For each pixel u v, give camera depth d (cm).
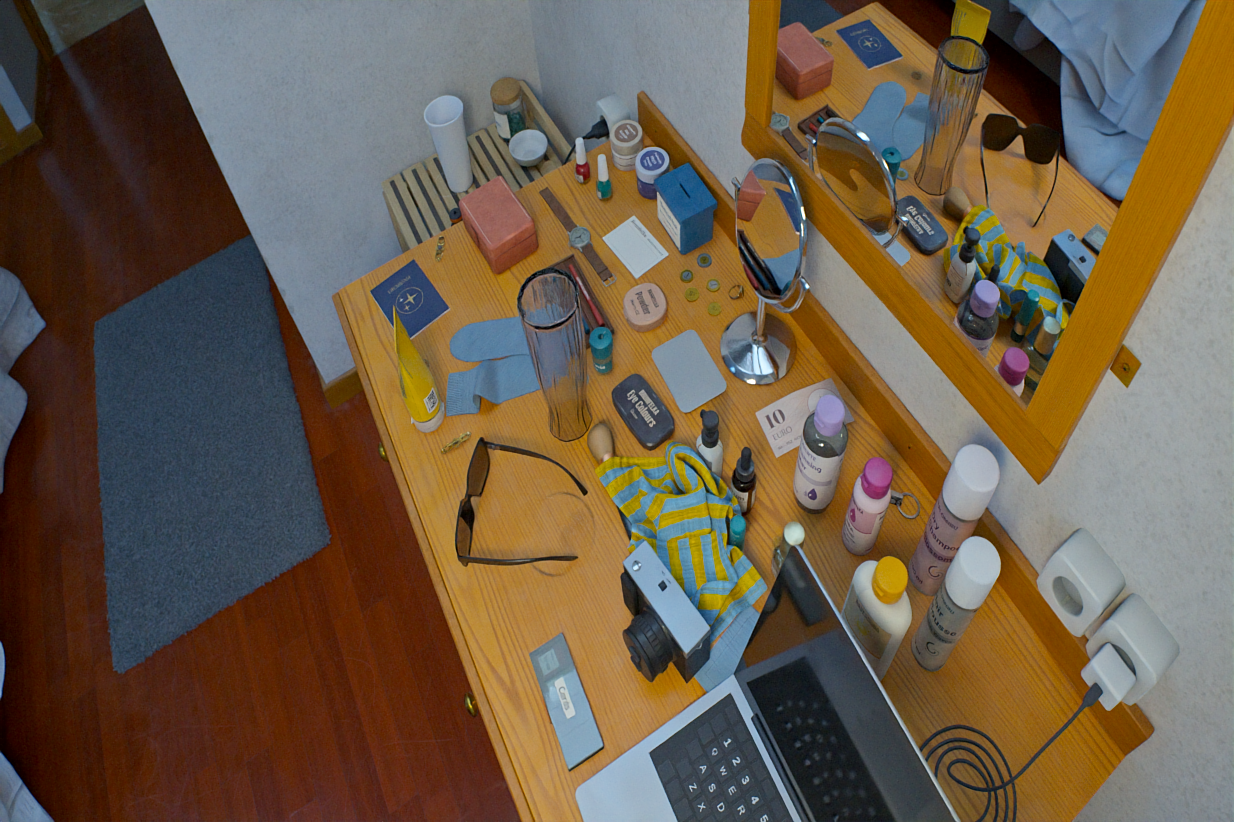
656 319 110.1
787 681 73.9
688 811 76.9
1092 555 72.3
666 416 101.7
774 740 78.5
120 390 209.1
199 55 135.1
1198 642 64.7
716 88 109.1
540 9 164.5
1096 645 72.2
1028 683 82.3
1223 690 63.5
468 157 164.5
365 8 149.3
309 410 204.0
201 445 197.9
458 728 159.0
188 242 243.0
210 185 257.5
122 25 327.1
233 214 248.3
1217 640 62.5
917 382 91.6
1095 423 68.1
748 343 106.7
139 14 330.5
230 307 223.3
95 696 165.2
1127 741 76.0
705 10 103.8
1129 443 65.1
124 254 243.0
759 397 104.0
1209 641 63.4
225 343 216.1
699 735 80.7
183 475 193.1
